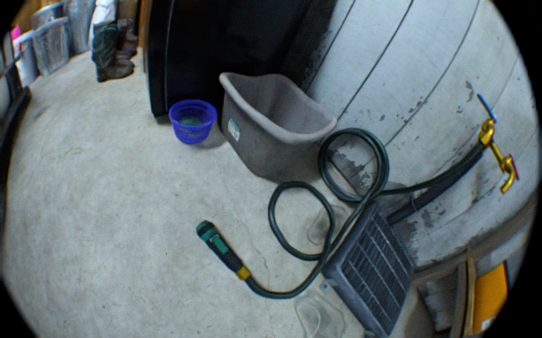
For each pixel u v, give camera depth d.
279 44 0.511
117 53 0.609
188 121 0.484
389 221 0.445
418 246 0.370
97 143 0.344
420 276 0.310
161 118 0.502
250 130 0.395
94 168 0.301
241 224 0.379
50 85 0.334
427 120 0.302
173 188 0.373
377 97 0.424
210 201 0.389
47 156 0.214
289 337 0.219
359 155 0.544
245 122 0.400
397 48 0.299
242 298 0.266
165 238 0.293
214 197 0.400
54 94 0.329
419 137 0.340
